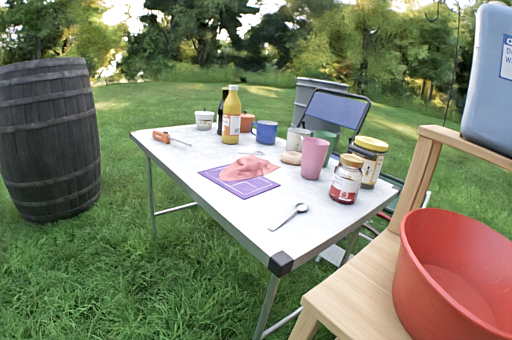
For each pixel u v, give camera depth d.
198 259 1.129
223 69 18.759
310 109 1.425
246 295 0.933
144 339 0.722
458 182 2.165
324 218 0.477
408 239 0.336
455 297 0.271
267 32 18.561
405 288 0.252
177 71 17.714
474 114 0.277
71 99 1.110
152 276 1.033
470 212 1.493
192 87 11.708
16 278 0.882
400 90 17.256
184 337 0.752
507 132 0.228
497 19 0.184
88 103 1.248
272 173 0.681
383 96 18.120
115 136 3.007
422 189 0.508
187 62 20.187
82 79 1.176
